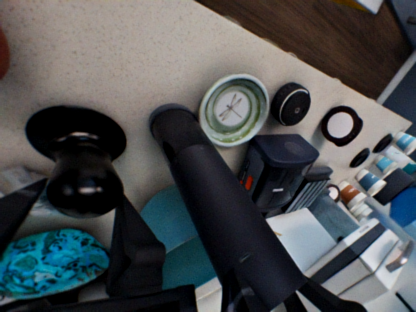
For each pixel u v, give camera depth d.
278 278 0.105
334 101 0.367
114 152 0.176
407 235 1.222
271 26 1.056
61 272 0.204
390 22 1.558
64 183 0.121
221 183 0.143
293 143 0.331
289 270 0.111
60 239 0.217
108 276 0.142
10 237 0.111
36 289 0.192
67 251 0.214
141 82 0.175
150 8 0.145
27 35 0.123
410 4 1.542
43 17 0.122
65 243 0.217
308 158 0.309
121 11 0.138
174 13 0.155
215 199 0.133
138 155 0.222
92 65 0.149
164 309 0.141
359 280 0.345
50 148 0.147
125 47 0.153
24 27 0.120
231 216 0.126
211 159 0.159
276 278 0.105
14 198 0.109
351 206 0.768
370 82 2.022
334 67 1.560
